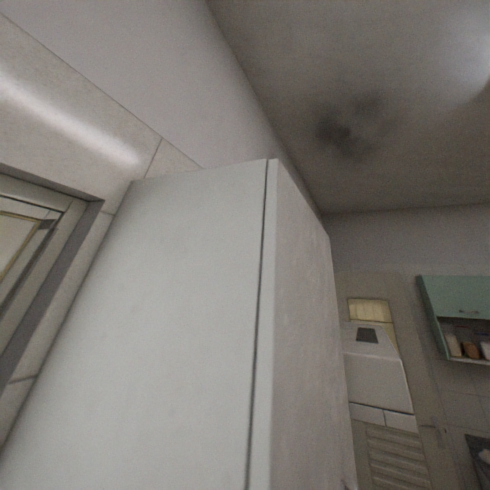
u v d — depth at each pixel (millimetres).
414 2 804
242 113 985
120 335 246
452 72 1049
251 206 283
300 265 328
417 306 2186
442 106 1240
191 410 186
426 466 1599
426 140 1519
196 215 307
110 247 331
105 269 309
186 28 677
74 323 277
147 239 313
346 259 2646
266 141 1251
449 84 1109
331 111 1310
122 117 417
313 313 354
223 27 909
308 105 1275
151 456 179
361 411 545
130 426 195
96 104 375
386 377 562
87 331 264
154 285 267
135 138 436
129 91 443
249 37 941
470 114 1286
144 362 221
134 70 464
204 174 349
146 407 199
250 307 216
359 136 1510
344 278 2447
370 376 573
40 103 302
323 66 1048
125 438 192
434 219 2559
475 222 2406
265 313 209
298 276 307
